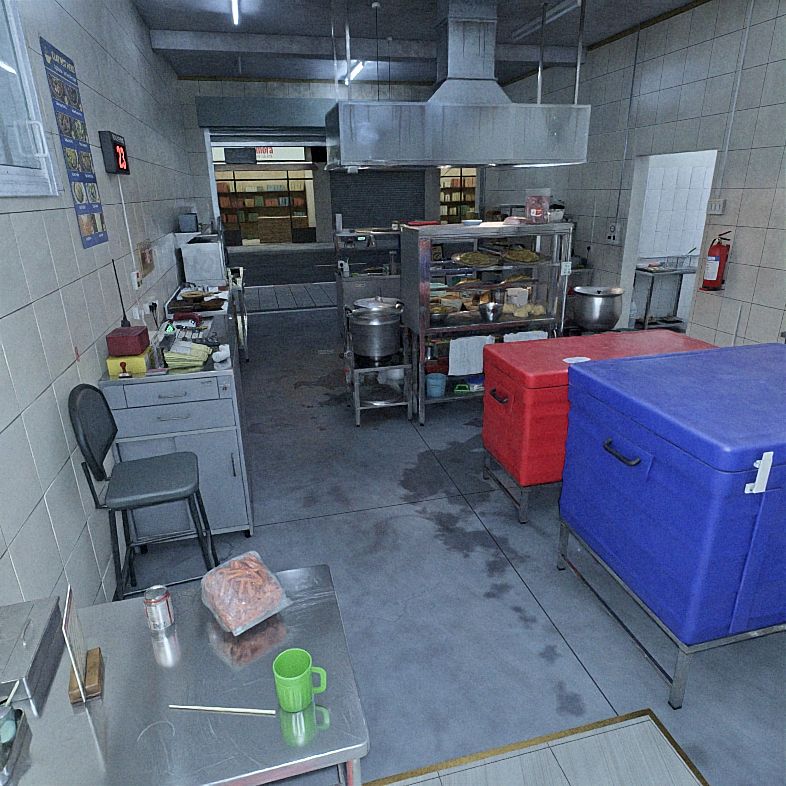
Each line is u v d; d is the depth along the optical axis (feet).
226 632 4.616
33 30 7.275
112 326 9.604
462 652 7.438
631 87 18.602
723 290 15.885
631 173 19.179
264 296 33.190
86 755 3.626
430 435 14.003
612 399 6.899
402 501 11.068
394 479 11.914
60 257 7.402
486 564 9.165
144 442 8.967
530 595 8.449
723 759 5.987
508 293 17.581
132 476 7.612
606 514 7.359
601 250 21.286
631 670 7.107
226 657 4.367
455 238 12.925
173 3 15.088
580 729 6.349
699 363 7.707
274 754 3.605
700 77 15.911
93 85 10.011
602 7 16.202
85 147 9.071
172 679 4.179
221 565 9.279
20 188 4.327
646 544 6.630
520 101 26.241
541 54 16.196
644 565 6.718
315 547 9.696
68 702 4.008
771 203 14.147
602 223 21.053
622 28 18.423
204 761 3.571
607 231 20.806
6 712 3.629
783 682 6.891
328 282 37.787
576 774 5.868
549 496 11.135
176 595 5.053
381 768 5.969
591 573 8.899
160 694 4.056
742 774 5.831
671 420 5.933
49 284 6.910
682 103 16.654
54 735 3.765
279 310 29.159
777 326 14.334
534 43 20.112
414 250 13.292
